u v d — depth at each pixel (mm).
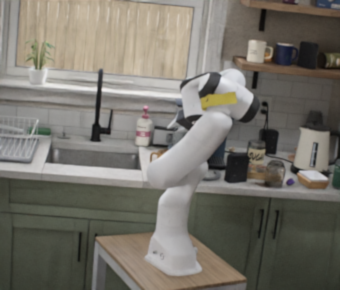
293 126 3514
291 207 2968
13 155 2985
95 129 3332
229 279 2472
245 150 3486
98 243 2687
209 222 2962
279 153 3499
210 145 2359
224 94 2335
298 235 3014
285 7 3116
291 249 3028
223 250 3001
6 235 2892
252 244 2997
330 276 3071
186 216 2533
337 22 3406
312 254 3044
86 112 3406
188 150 2393
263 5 3105
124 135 3452
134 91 3428
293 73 3198
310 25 3399
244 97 2353
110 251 2596
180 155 2411
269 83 3446
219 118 2319
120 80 3456
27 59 3303
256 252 3008
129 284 2445
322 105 3499
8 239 2897
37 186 2849
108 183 2845
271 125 3503
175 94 3463
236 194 2904
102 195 2890
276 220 2937
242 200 2940
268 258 3021
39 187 2851
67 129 3419
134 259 2551
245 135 3505
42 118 3395
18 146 3049
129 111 3434
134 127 3446
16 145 3136
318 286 3088
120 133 3448
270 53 3228
